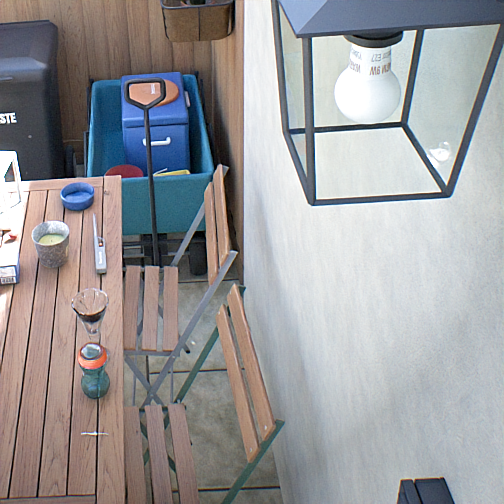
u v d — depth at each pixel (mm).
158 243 3040
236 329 1867
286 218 1902
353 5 609
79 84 3735
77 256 2245
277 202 2022
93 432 1721
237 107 2782
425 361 965
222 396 2642
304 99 642
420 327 975
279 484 2348
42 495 1600
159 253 3094
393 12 601
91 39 3614
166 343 2315
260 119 2221
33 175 3354
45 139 3245
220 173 2378
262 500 2305
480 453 814
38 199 2506
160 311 2726
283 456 2229
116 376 1851
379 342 1164
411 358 1019
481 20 589
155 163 3281
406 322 1029
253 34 2243
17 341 1977
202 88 3567
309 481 1836
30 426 1749
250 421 1677
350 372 1358
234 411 2586
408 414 1048
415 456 1031
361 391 1291
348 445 1411
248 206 2639
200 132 3269
